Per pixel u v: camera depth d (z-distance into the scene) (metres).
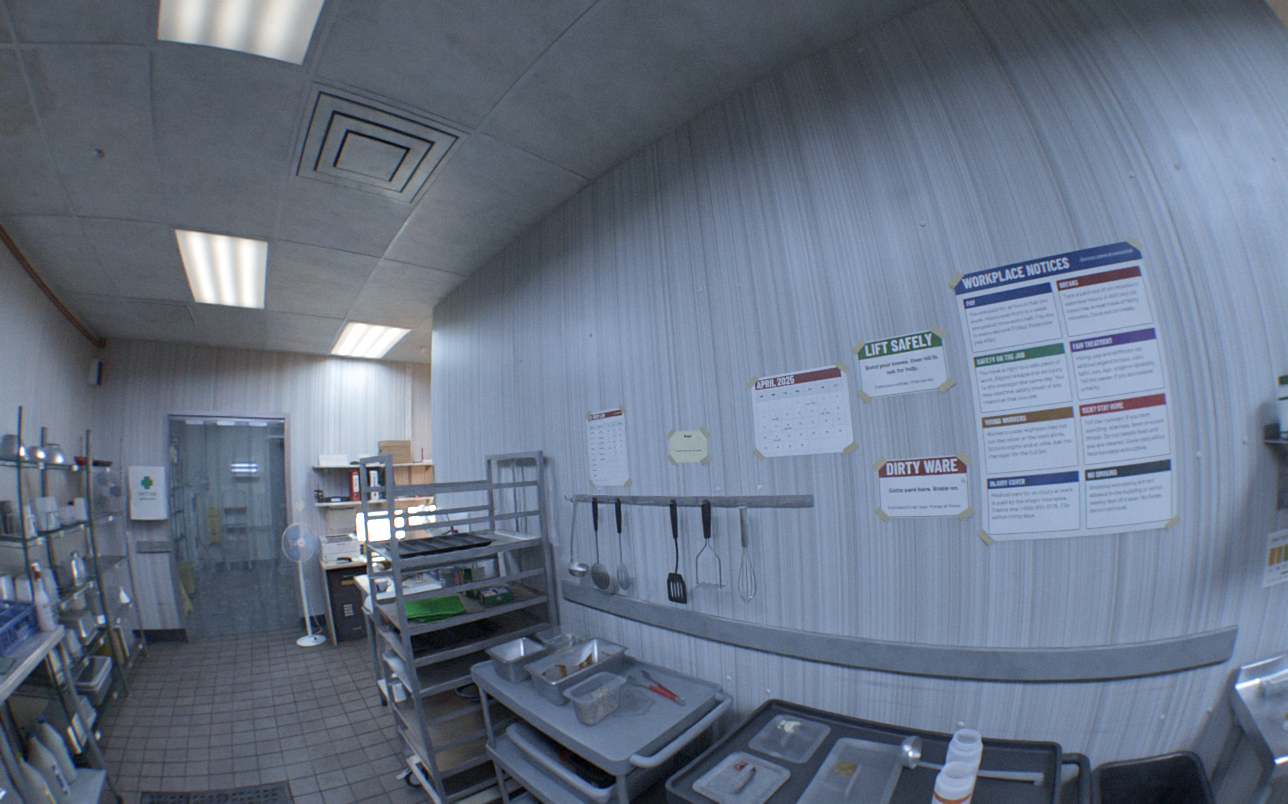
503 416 2.151
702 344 1.342
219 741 1.288
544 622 1.745
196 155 0.959
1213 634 0.371
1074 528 0.664
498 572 2.089
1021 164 0.734
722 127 1.309
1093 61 0.553
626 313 1.573
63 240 0.821
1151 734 0.421
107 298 1.514
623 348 1.576
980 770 0.590
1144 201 0.543
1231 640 0.327
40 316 0.922
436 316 2.922
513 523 2.062
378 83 1.010
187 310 2.084
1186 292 0.496
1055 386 0.711
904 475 0.930
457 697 1.695
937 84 0.847
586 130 1.422
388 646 3.125
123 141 0.665
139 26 0.341
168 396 2.535
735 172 1.273
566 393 1.794
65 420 1.375
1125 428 0.604
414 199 1.657
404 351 4.015
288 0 0.599
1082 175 0.639
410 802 1.359
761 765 0.803
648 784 1.088
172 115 0.728
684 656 1.332
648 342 1.494
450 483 1.974
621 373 1.577
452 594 1.815
